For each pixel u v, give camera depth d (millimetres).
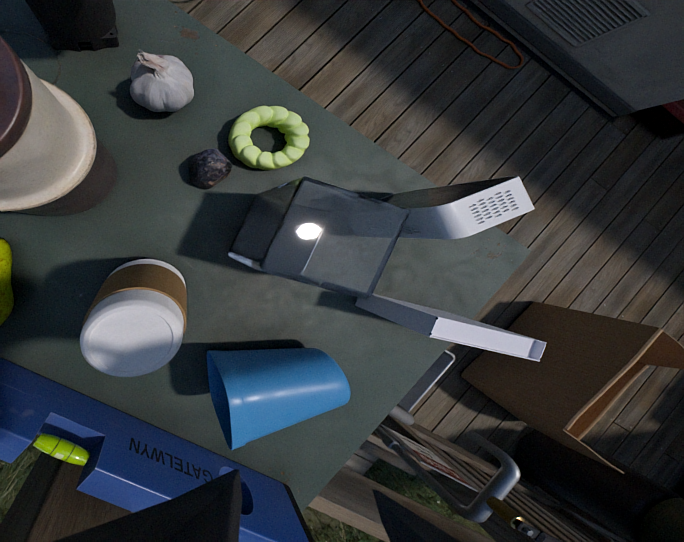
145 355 101
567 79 1135
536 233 1139
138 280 128
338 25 1004
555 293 1160
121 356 99
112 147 200
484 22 1083
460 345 1105
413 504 421
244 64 211
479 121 1091
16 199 124
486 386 1012
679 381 1262
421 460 525
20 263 194
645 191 1208
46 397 181
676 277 1249
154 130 204
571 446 966
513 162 1115
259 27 966
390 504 71
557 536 675
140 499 157
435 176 1072
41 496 157
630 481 931
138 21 200
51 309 197
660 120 1148
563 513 929
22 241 194
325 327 225
